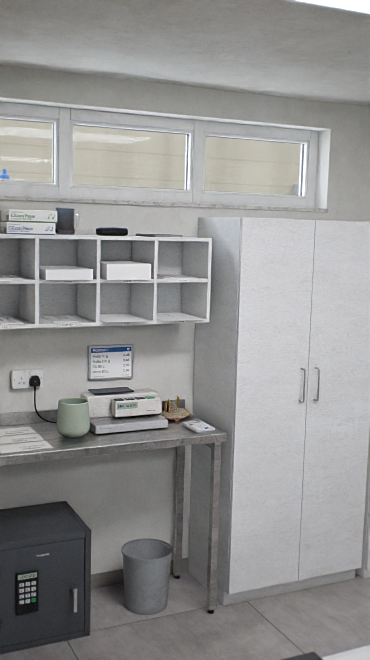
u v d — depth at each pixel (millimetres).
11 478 3649
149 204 3743
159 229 3805
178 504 3979
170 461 4002
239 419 3602
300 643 3439
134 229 3749
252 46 2914
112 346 3765
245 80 3584
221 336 3690
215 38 2807
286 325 3645
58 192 3677
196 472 3993
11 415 3588
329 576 4024
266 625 3587
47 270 3260
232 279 3571
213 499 3601
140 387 3873
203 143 3971
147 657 3295
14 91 3421
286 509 3787
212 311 3768
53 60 3258
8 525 3421
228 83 3669
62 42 2931
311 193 4284
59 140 3646
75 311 3665
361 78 3466
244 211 3994
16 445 3267
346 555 3989
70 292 3642
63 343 3671
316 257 3667
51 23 2658
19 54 3160
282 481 3754
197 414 3960
